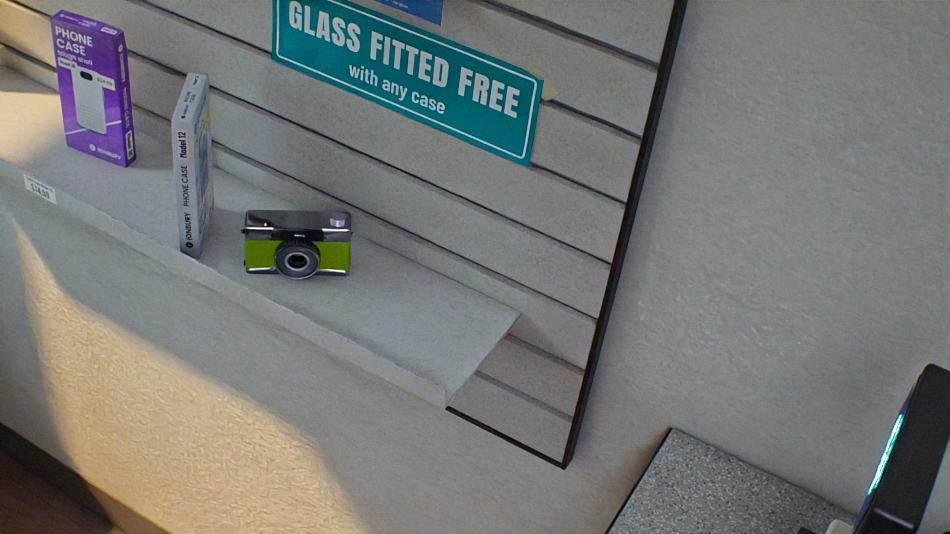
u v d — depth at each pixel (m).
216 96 1.286
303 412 1.577
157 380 1.737
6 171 1.300
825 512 1.156
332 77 1.175
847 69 0.909
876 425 1.088
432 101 1.126
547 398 1.278
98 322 1.736
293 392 1.563
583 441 1.317
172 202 1.297
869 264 0.997
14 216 1.699
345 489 1.631
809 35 0.910
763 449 1.181
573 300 1.177
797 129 0.962
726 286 1.092
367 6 1.104
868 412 1.085
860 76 0.906
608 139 1.046
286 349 1.516
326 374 1.500
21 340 1.910
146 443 1.871
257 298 1.177
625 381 1.230
